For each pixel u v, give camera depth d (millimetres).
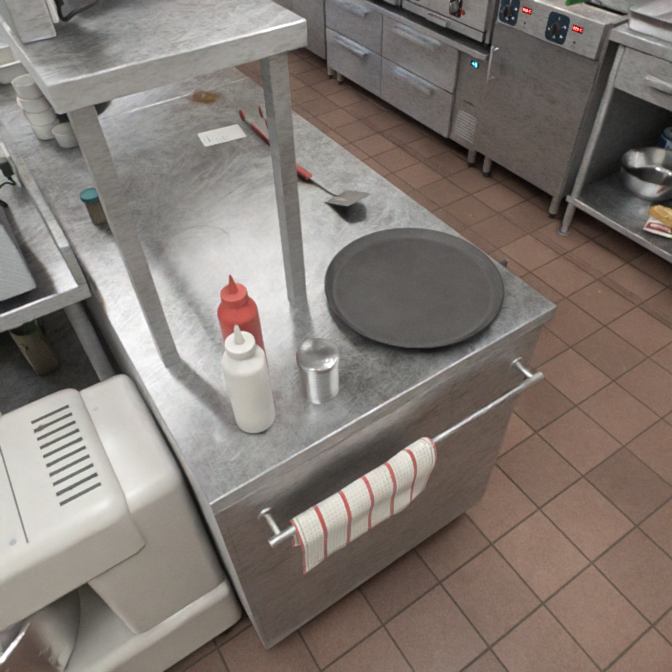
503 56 2572
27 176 1306
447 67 2889
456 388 1091
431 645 1530
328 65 3800
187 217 1353
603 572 1648
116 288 1187
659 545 1697
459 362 1030
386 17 3120
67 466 1016
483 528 1745
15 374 1950
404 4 2979
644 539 1710
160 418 1026
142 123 1679
